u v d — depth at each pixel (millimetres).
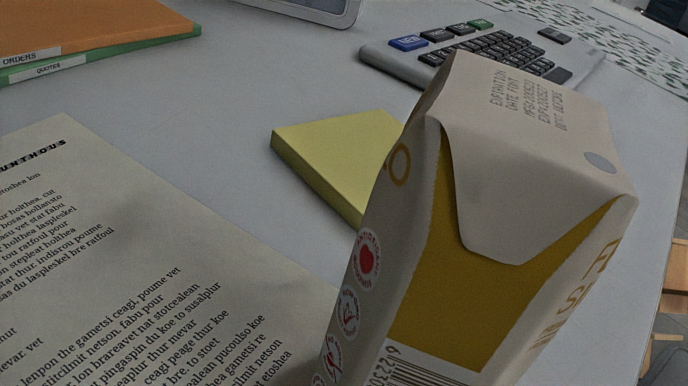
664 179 332
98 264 161
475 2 662
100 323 143
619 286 218
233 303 163
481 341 80
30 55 245
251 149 240
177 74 287
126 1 330
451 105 72
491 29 499
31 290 145
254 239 190
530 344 80
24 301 141
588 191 63
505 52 425
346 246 199
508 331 77
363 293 88
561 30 658
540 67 414
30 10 287
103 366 132
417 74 343
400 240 75
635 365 178
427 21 510
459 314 78
